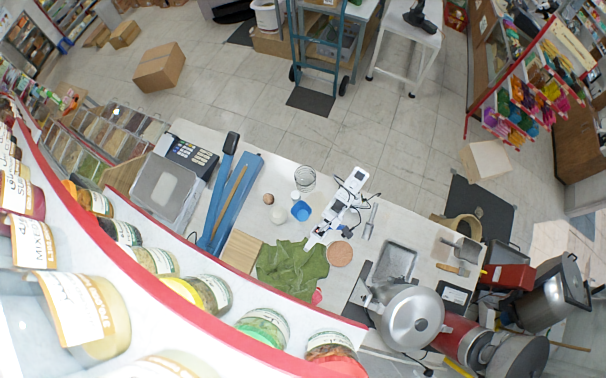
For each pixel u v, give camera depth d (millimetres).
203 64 2246
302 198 938
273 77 2142
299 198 839
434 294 510
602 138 961
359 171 738
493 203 1765
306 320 381
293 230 908
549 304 599
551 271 635
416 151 1910
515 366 263
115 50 2544
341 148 1932
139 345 149
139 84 2012
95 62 2542
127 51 2484
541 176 1809
